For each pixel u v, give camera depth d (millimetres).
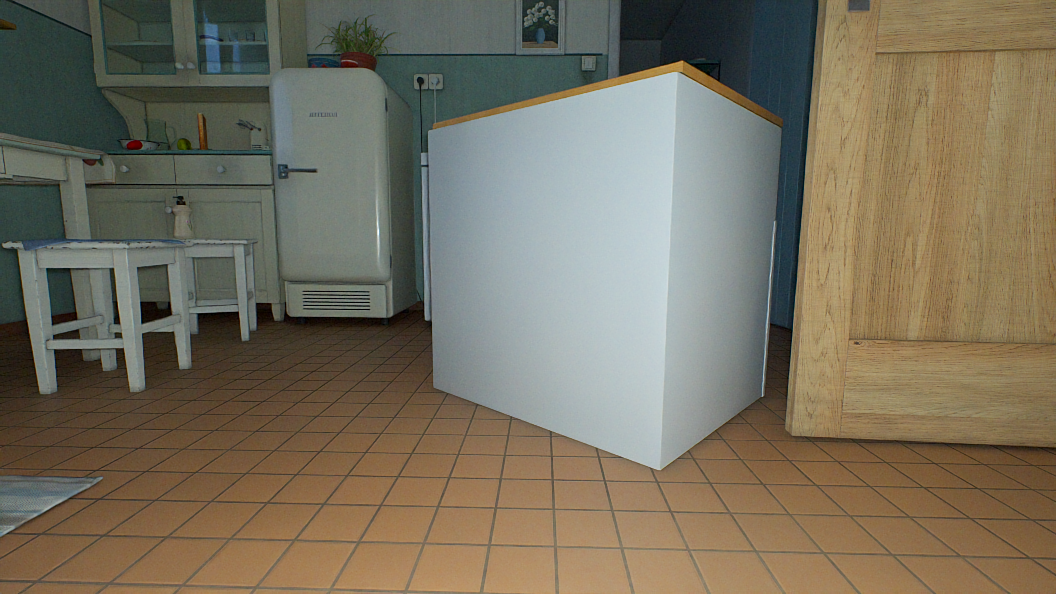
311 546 724
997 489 903
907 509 835
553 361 1128
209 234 2494
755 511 825
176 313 1626
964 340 1070
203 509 819
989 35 979
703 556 708
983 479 940
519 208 1158
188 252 1985
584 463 994
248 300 2292
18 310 2222
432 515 806
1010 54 991
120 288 1374
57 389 1435
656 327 938
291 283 2433
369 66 2546
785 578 664
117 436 1109
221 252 2030
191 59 2523
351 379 1555
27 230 2257
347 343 2063
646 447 978
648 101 906
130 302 1382
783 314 2462
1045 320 1049
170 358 1797
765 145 1233
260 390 1440
